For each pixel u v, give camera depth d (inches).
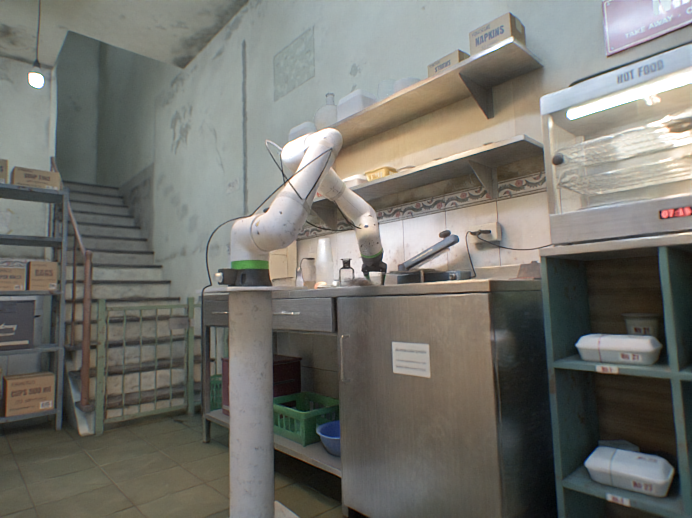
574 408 51.29
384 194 85.46
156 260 185.28
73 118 269.99
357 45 95.17
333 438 67.38
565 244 50.76
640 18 54.77
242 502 54.29
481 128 71.48
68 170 265.60
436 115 78.42
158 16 139.45
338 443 67.66
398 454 54.24
